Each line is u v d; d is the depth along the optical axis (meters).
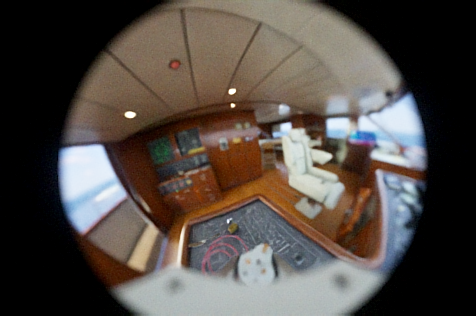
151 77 0.240
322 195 0.742
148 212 0.923
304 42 0.177
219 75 0.474
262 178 2.572
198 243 0.325
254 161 2.416
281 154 4.335
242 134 2.045
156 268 0.521
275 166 3.074
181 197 1.448
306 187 0.942
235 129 1.926
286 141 1.007
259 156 2.436
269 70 0.489
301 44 0.193
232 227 0.374
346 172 1.726
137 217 1.084
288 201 1.518
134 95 0.270
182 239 0.325
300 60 0.342
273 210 0.473
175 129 1.306
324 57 0.237
